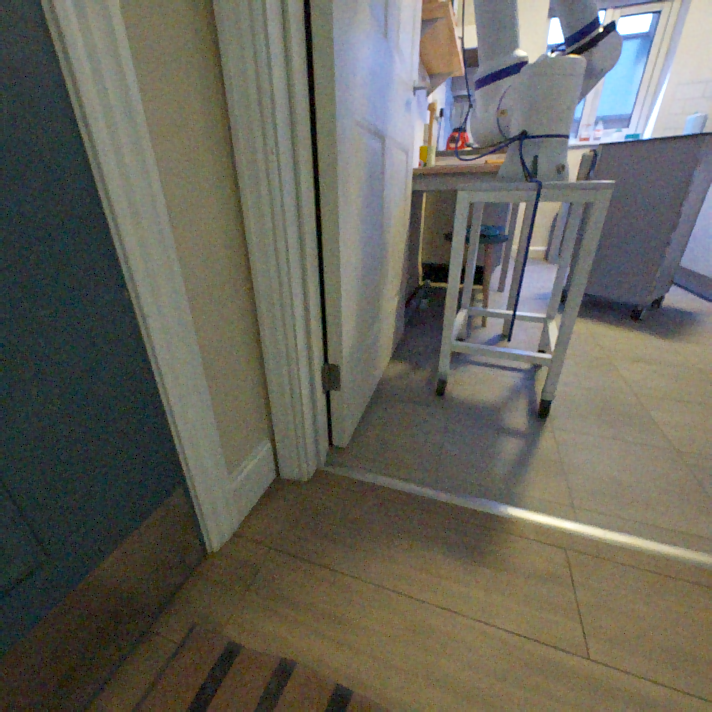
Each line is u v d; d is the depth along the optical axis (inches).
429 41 62.17
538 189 32.46
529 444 38.21
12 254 13.11
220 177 22.66
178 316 20.22
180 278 19.84
